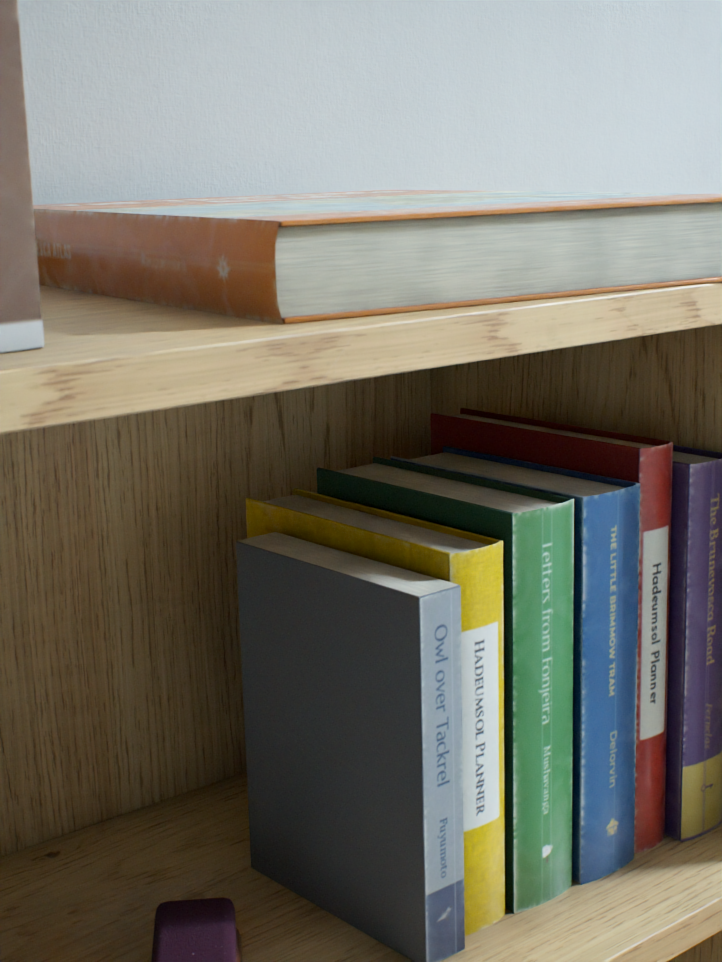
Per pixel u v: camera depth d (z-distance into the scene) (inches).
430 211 20.99
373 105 34.87
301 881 27.70
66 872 29.01
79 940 26.48
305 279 19.83
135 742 31.49
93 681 30.56
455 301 21.21
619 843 28.45
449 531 26.27
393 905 25.64
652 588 28.09
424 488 27.85
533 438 29.35
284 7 32.80
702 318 23.91
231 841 30.14
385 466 29.88
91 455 29.69
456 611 24.35
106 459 29.93
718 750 29.80
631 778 28.46
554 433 29.60
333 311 20.16
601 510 26.54
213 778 33.02
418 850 24.85
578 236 22.32
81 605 30.09
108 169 30.60
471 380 34.33
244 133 32.64
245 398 31.94
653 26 40.83
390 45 34.92
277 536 27.70
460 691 24.72
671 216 23.30
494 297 21.64
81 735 30.58
